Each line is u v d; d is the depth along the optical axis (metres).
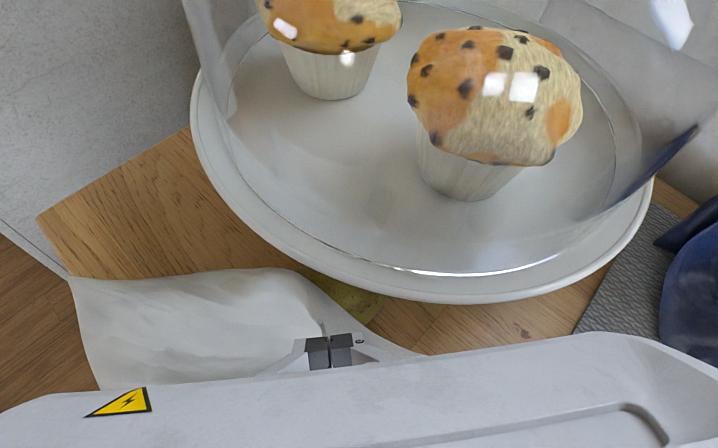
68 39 0.538
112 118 0.676
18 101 0.537
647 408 0.077
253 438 0.083
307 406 0.093
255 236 0.292
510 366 0.102
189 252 0.280
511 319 0.267
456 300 0.149
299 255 0.155
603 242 0.174
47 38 0.515
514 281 0.161
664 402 0.077
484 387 0.094
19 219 0.652
